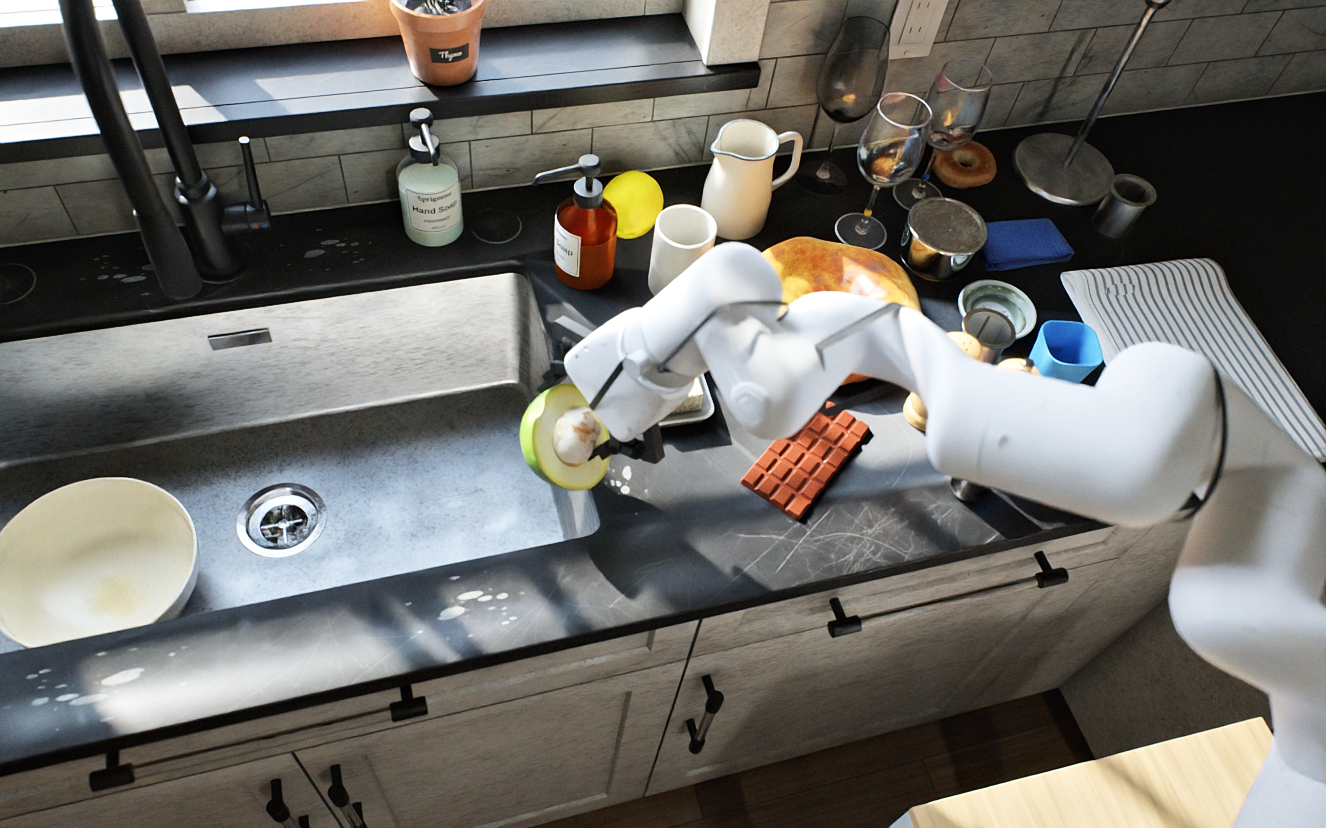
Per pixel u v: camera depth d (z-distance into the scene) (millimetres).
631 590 1015
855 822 1815
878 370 839
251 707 915
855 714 1660
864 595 1199
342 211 1265
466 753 1279
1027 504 1119
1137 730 1689
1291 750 709
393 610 979
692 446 1119
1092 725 1808
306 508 1334
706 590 1023
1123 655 1690
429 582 999
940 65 1350
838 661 1390
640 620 998
